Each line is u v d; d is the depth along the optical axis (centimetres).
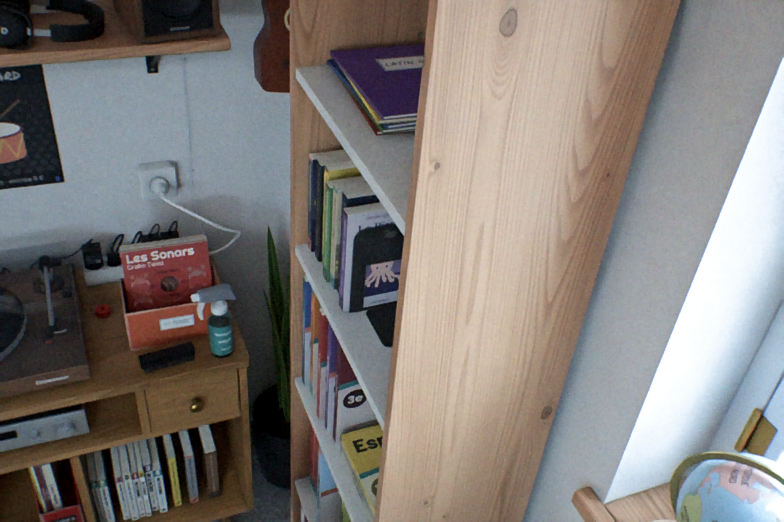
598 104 85.1
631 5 78.8
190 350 165.2
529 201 90.0
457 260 91.2
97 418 174.5
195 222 197.5
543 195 90.3
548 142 85.6
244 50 175.4
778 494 89.9
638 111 88.1
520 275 97.2
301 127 126.0
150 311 163.6
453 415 109.6
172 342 170.7
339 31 118.6
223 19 169.4
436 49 73.2
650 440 108.7
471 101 78.3
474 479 122.1
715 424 113.5
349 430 147.0
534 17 75.2
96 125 172.6
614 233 101.4
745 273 92.5
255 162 193.8
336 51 117.8
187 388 168.6
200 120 181.4
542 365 110.6
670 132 88.5
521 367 109.0
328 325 135.0
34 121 166.7
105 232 189.4
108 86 168.5
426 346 98.4
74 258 190.3
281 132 191.6
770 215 87.4
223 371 168.0
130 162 181.0
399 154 100.5
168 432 174.7
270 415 224.0
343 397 140.6
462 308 96.7
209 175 191.0
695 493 94.2
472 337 100.8
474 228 89.2
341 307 126.3
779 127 78.8
